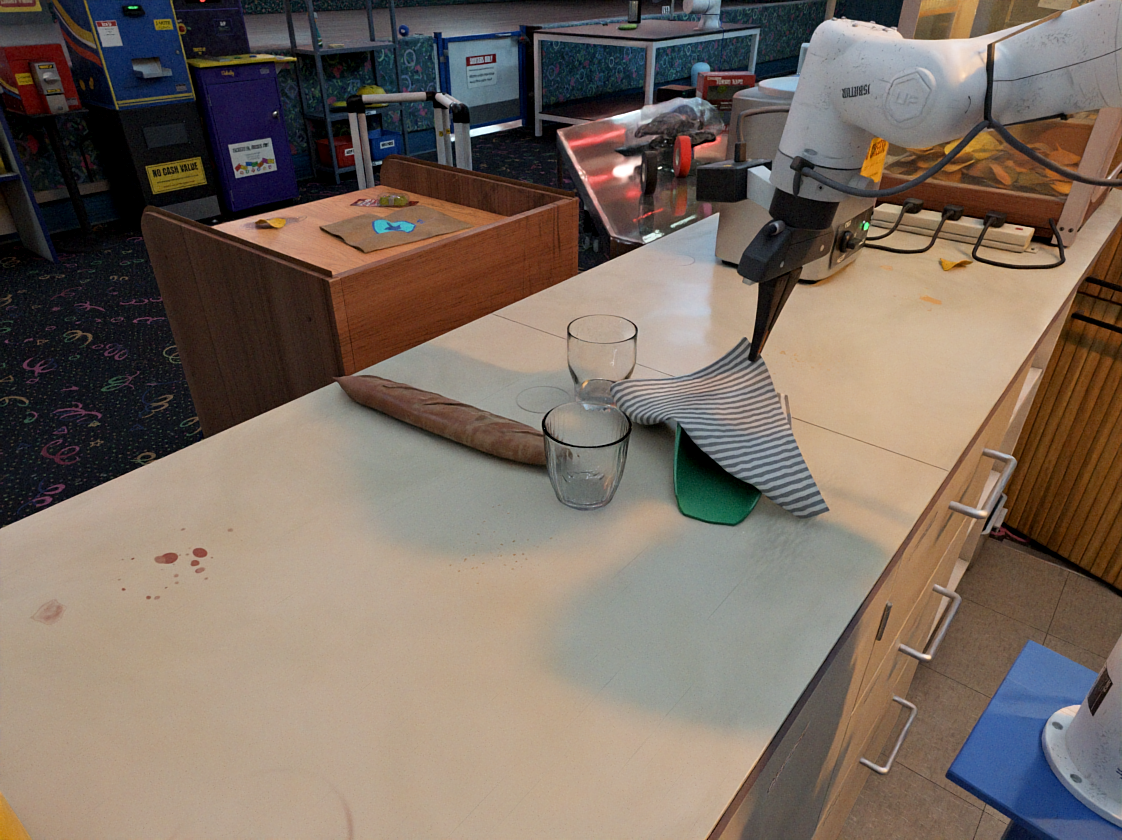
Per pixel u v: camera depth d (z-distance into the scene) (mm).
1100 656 1854
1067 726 703
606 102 7559
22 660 565
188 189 4668
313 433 835
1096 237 1420
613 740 507
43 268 4156
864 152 649
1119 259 1806
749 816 550
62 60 4009
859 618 635
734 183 706
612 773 486
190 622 597
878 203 1533
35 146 4445
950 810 1518
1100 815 639
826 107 622
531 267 1361
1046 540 2152
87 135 4554
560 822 459
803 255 721
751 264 682
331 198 1620
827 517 709
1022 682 757
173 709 528
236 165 4797
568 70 7720
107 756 497
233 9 4708
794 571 647
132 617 602
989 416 894
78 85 4506
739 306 1143
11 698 537
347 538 683
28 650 574
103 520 705
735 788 478
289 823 459
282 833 453
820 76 616
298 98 5583
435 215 1474
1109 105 560
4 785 481
